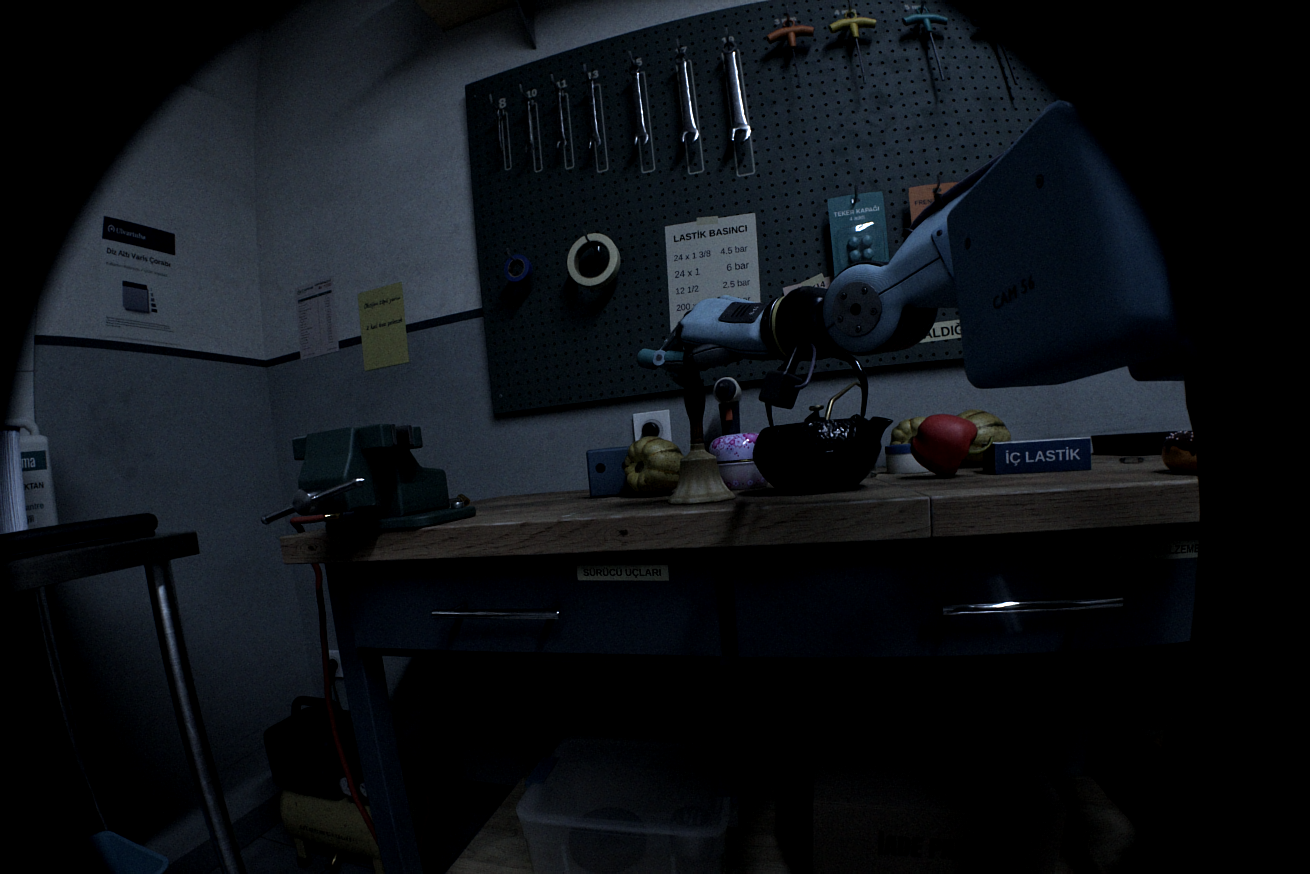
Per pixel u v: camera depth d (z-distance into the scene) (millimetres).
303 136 1388
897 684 1122
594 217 1160
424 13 1235
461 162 1259
